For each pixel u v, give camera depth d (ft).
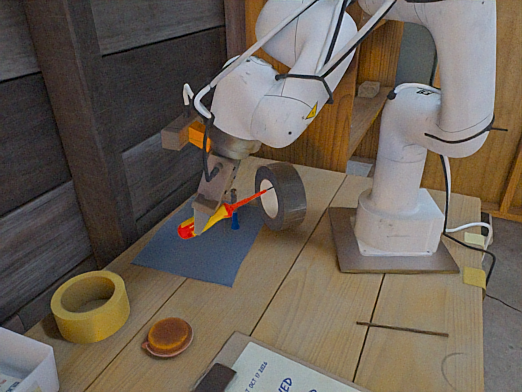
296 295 2.125
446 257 2.331
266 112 1.451
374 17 1.245
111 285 2.045
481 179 7.340
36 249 2.324
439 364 1.747
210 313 2.023
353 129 4.154
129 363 1.775
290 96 1.422
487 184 7.336
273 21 1.483
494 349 4.786
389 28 5.224
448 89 1.602
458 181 7.537
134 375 1.722
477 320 1.958
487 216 6.936
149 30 2.797
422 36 6.845
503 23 6.118
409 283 2.191
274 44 1.521
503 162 7.043
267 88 1.467
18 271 2.246
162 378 1.707
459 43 1.468
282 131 1.473
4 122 2.003
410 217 2.255
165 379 1.703
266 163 3.548
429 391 1.637
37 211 2.278
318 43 1.397
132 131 2.858
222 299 2.107
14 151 2.083
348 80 3.181
